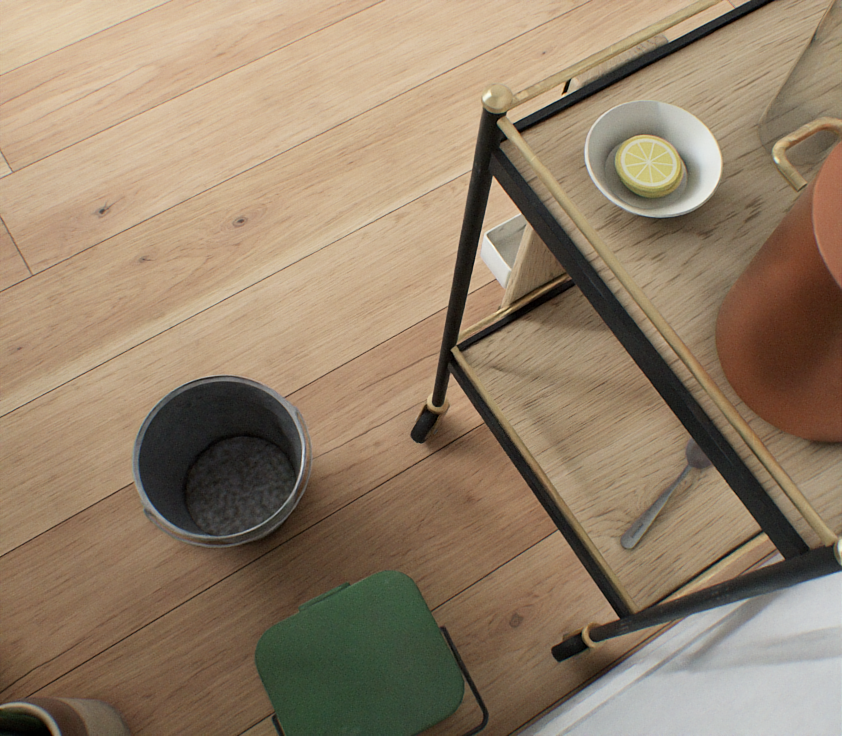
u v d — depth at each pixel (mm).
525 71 1684
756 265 602
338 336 1483
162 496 1251
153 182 1571
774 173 728
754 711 692
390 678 1109
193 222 1547
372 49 1689
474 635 1324
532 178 718
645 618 974
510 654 1316
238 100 1638
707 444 654
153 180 1573
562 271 1157
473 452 1422
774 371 596
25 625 1306
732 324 635
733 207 716
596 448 1130
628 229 705
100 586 1329
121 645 1301
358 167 1598
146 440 1220
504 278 1130
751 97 754
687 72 761
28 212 1542
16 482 1378
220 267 1519
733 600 748
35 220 1537
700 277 693
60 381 1438
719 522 1103
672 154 698
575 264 692
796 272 532
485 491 1400
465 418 1441
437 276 1528
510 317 1185
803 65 768
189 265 1518
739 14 780
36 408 1420
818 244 501
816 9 790
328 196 1575
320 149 1608
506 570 1359
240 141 1607
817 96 757
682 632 1223
